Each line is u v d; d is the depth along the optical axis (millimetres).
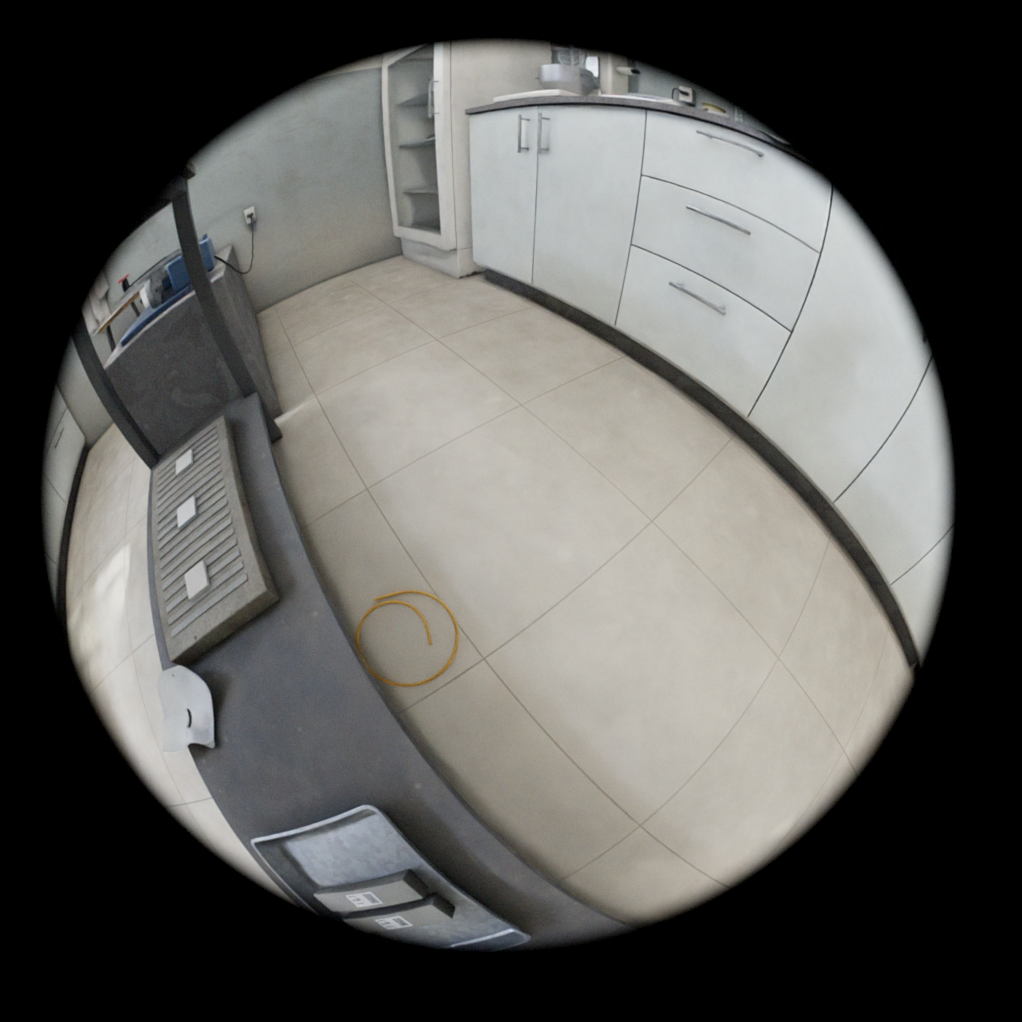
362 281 1541
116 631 475
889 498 423
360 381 996
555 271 1036
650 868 291
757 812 311
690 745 446
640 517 723
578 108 482
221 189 739
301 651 393
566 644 577
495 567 663
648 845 330
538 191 840
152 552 456
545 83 510
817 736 376
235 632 396
